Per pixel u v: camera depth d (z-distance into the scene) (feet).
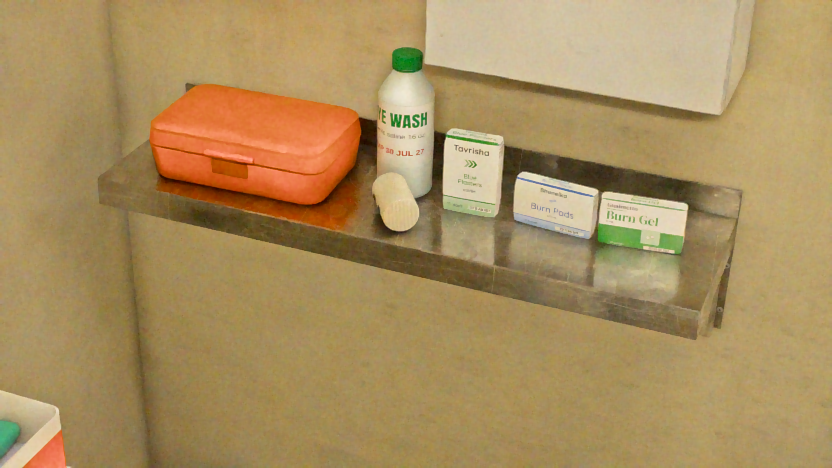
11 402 4.729
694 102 5.099
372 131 6.253
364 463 7.236
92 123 6.570
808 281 5.807
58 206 6.444
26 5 5.901
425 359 6.765
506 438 6.803
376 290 6.682
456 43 5.353
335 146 5.786
